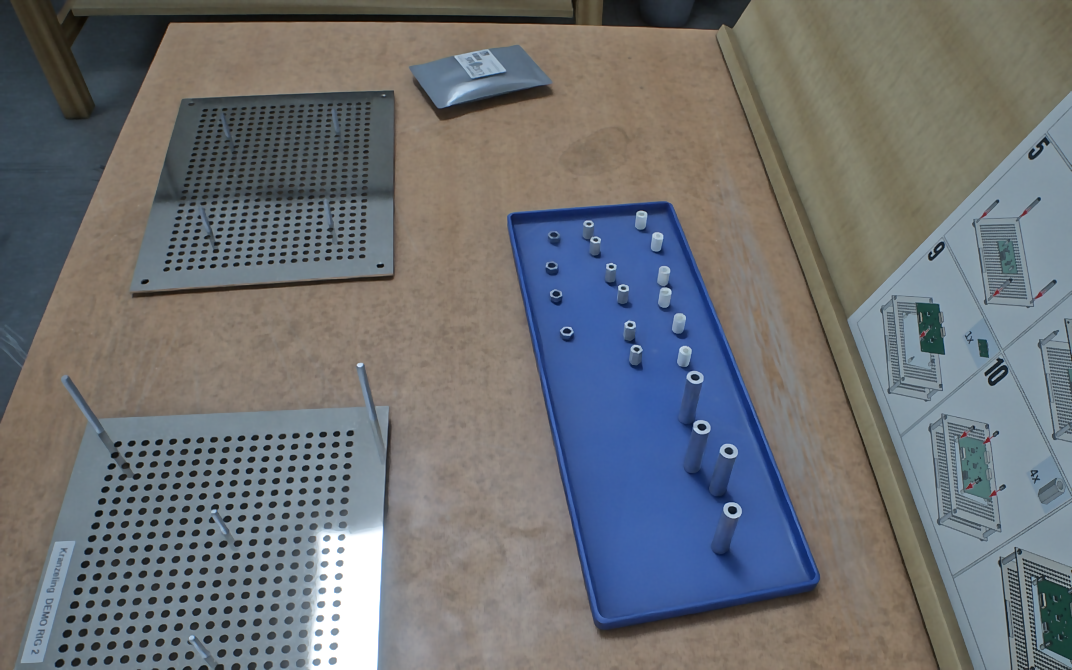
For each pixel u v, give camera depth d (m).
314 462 0.486
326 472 0.483
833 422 0.561
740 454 0.533
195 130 0.668
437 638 0.442
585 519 0.492
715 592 0.473
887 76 0.617
